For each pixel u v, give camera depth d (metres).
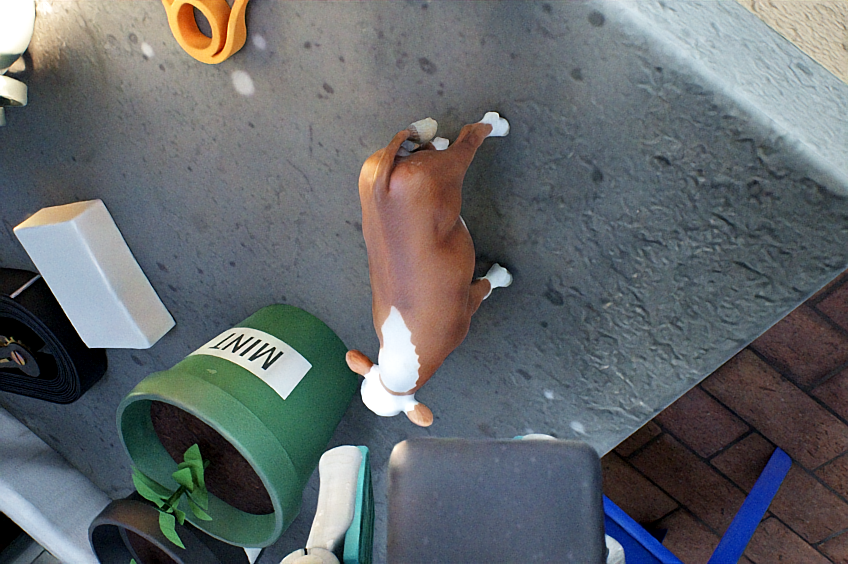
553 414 0.483
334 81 0.434
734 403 1.488
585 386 0.461
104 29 0.492
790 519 1.564
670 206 0.382
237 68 0.460
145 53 0.486
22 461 0.793
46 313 0.648
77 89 0.530
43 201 0.611
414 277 0.377
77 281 0.593
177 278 0.583
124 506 0.596
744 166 0.357
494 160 0.413
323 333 0.531
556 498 0.109
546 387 0.475
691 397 1.525
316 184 0.477
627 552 1.299
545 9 0.362
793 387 1.416
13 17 0.480
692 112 0.355
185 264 0.571
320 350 0.523
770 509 1.573
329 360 0.524
